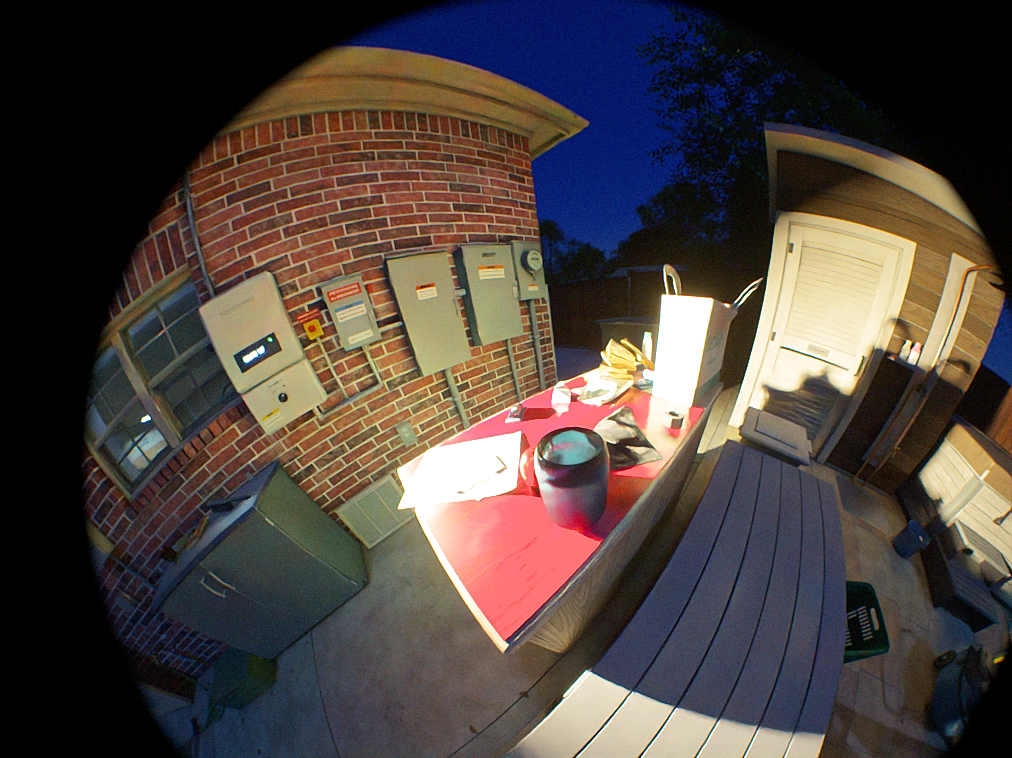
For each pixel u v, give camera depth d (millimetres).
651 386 731
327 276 600
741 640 358
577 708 317
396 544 1329
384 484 1330
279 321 469
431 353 1164
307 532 768
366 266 718
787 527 550
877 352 703
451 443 566
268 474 626
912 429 636
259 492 515
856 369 911
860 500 1060
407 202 645
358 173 368
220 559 326
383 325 958
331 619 860
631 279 3561
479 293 1165
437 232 868
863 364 846
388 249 747
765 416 1033
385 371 1091
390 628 884
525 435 554
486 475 442
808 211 538
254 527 466
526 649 843
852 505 1053
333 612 898
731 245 9569
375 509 1296
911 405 591
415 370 1232
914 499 688
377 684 643
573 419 595
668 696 309
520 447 515
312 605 738
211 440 388
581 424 570
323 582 782
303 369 656
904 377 582
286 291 479
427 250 818
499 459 486
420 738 491
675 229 18105
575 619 515
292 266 438
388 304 919
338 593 865
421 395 1336
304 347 679
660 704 300
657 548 1181
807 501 605
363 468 1204
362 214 534
